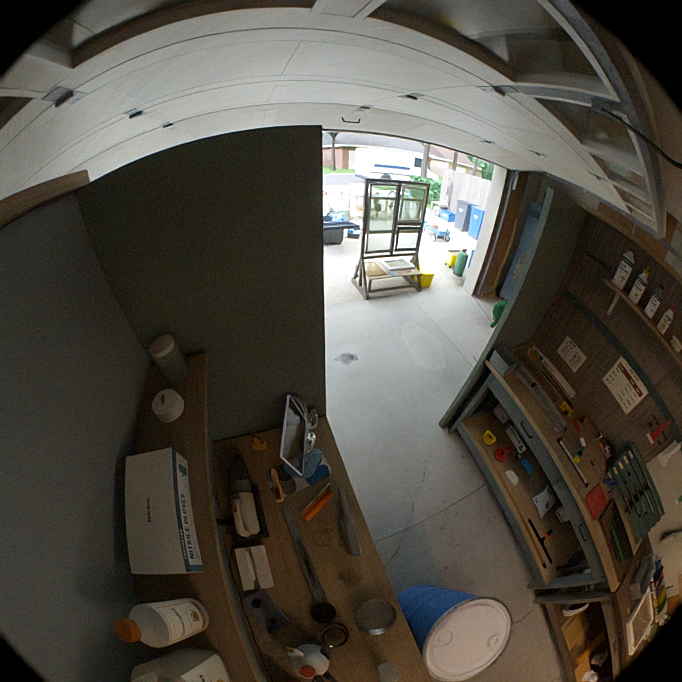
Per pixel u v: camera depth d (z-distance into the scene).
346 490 0.911
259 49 0.281
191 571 0.256
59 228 0.236
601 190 0.809
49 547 0.106
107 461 0.333
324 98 0.877
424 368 2.491
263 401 0.963
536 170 1.627
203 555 0.313
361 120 1.285
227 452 1.014
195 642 0.182
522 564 1.054
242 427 1.051
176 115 0.688
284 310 0.699
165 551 0.257
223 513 0.820
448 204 6.874
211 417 0.935
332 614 0.546
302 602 0.592
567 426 0.967
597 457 0.784
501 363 1.231
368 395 2.270
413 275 3.593
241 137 0.351
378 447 1.910
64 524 0.159
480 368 1.444
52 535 0.124
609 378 0.826
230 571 0.664
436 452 1.849
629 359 0.663
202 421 0.511
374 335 2.845
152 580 0.253
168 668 0.086
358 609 0.548
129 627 0.093
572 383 1.130
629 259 0.500
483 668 0.292
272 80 0.541
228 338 0.702
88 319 0.357
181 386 0.578
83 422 0.295
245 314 0.665
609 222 0.588
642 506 0.378
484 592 0.986
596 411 0.932
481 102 0.514
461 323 3.034
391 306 3.257
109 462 0.338
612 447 0.775
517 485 1.337
